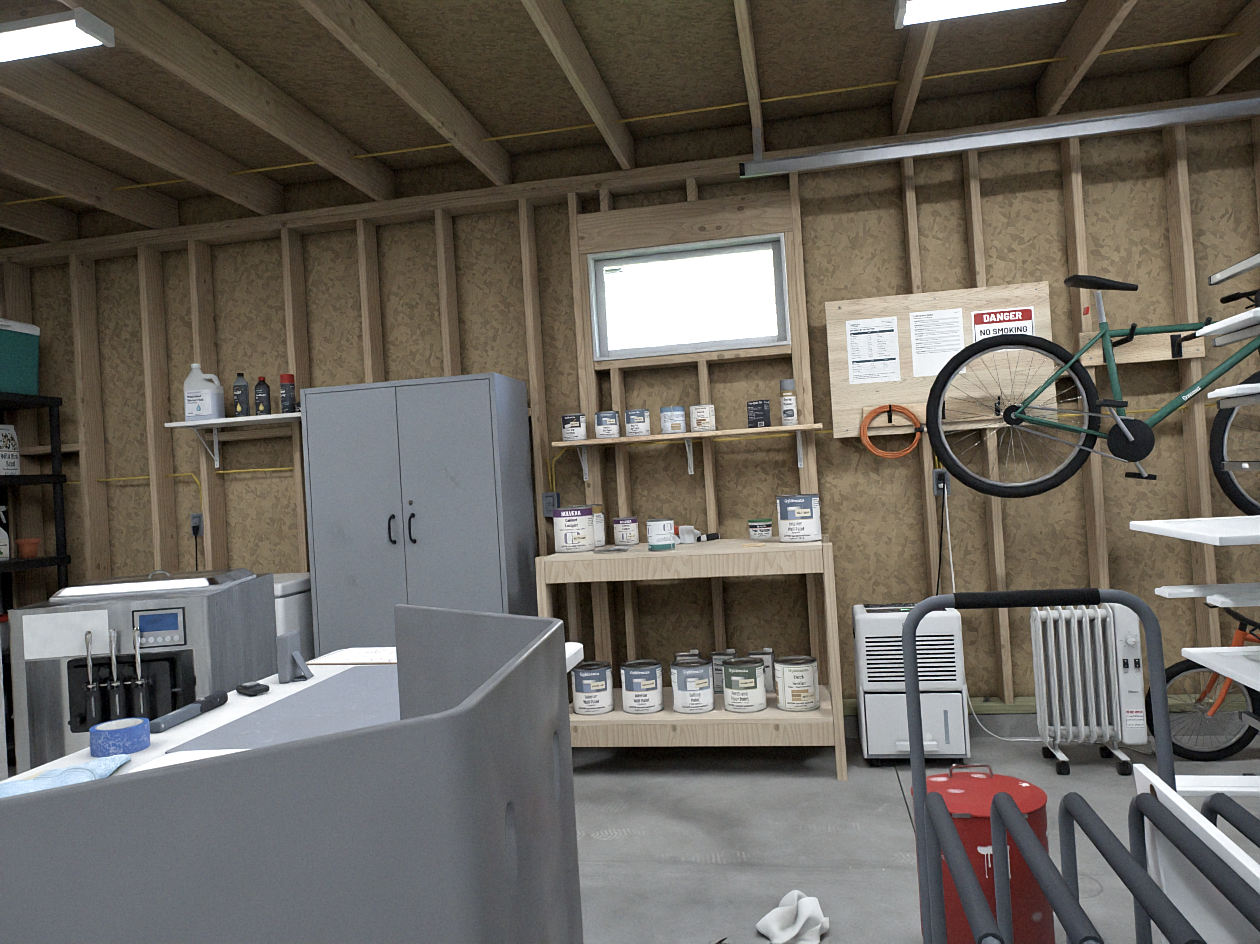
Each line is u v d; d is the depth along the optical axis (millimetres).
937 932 1619
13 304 4947
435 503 3974
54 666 2519
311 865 189
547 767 290
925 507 4070
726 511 4334
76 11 2622
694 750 4047
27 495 4958
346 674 2365
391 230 4661
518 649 353
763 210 4165
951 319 3995
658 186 4324
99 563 4887
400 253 4651
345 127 4065
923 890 1775
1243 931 1251
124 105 3655
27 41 2687
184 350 4885
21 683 2422
